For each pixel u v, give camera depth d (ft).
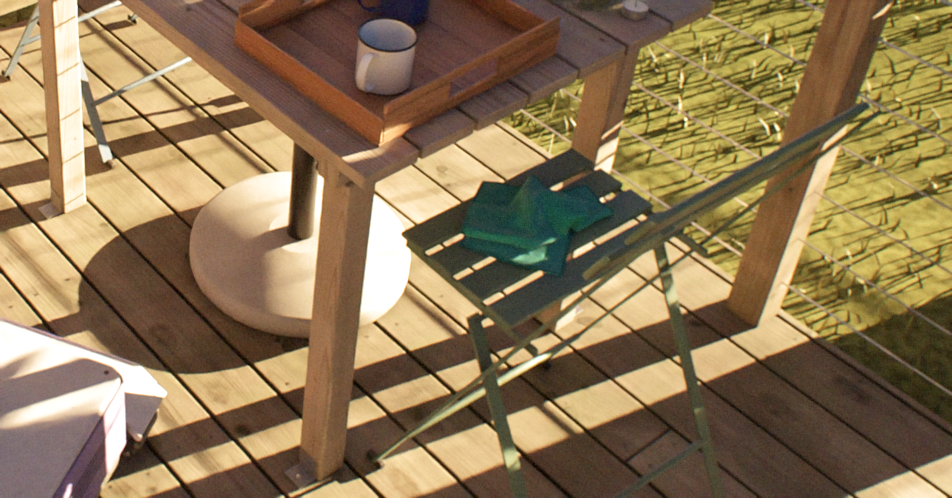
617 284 8.417
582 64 6.252
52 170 8.853
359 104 5.754
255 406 7.617
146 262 8.582
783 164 5.646
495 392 6.190
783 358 7.912
